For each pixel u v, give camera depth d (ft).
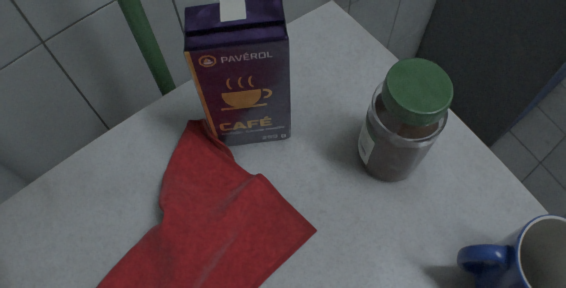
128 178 1.427
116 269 1.255
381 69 1.624
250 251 1.308
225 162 1.428
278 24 1.017
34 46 1.621
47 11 1.540
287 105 1.278
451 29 3.971
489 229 1.335
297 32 1.710
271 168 1.441
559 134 4.762
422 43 4.493
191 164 1.430
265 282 1.272
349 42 1.685
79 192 1.404
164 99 1.571
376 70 1.622
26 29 1.532
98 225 1.351
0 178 1.842
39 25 1.562
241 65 1.065
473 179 1.416
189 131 1.445
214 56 1.019
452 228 1.340
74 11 1.632
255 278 1.271
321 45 1.678
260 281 1.267
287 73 1.129
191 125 1.447
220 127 1.343
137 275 1.256
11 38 1.512
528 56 3.324
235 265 1.289
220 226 1.253
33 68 1.700
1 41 1.489
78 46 1.789
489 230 1.333
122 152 1.473
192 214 1.282
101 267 1.288
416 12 3.842
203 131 1.484
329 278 1.276
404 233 1.336
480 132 4.498
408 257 1.301
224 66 1.059
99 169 1.443
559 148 4.675
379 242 1.324
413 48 4.521
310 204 1.383
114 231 1.342
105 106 2.216
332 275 1.280
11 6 1.411
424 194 1.394
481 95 4.148
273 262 1.293
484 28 3.586
